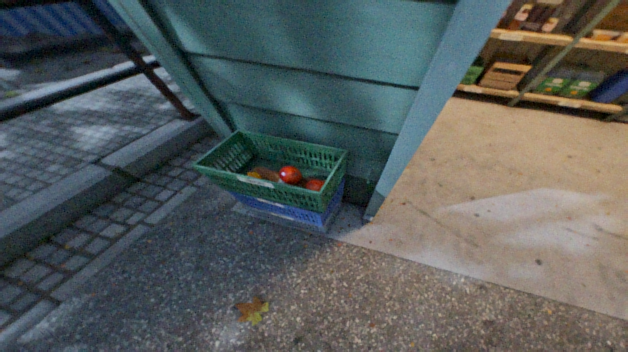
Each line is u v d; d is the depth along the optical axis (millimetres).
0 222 713
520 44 1456
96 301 668
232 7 317
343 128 500
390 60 320
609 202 1018
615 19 1135
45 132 1041
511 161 1194
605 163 1214
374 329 646
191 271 739
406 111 401
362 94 395
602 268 798
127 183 977
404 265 781
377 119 438
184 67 439
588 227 918
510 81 1459
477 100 1677
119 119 1138
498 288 740
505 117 1517
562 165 1188
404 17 269
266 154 668
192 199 942
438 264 784
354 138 520
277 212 712
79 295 677
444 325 660
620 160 1238
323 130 526
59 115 1141
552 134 1393
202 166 481
